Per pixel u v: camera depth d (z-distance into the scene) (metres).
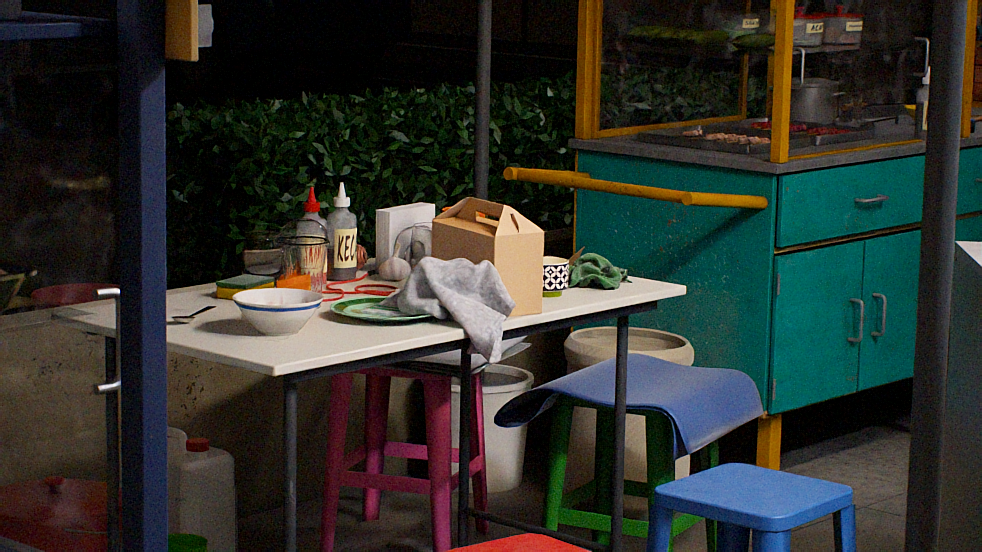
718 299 5.652
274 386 5.553
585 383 4.904
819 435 6.454
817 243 5.677
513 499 5.739
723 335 5.655
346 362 3.888
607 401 4.796
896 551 5.364
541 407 4.858
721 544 4.353
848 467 6.112
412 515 5.579
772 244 5.530
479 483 5.408
